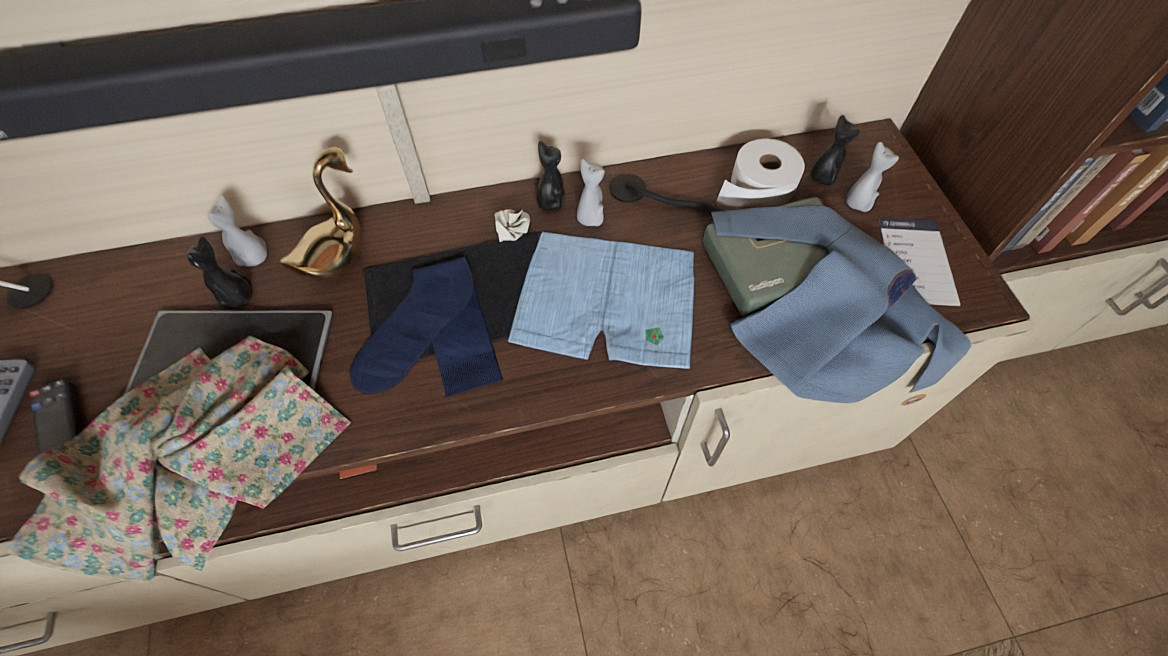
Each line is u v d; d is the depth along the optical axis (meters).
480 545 1.267
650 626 1.192
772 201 0.979
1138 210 1.040
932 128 1.055
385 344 0.857
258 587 1.079
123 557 0.744
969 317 0.891
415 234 0.964
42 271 0.925
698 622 1.196
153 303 0.897
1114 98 0.750
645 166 1.040
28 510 0.745
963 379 1.003
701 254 0.946
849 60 0.973
